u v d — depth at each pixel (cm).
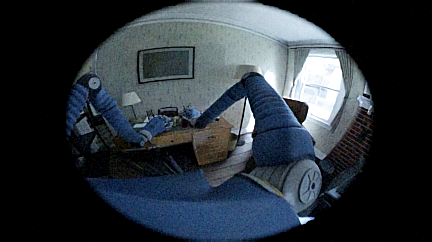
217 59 111.0
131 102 80.5
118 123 28.2
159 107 120.9
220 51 104.8
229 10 45.3
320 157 118.9
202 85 126.4
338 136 90.5
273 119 18.2
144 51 70.4
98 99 17.3
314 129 135.1
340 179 40.8
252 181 10.4
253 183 9.7
